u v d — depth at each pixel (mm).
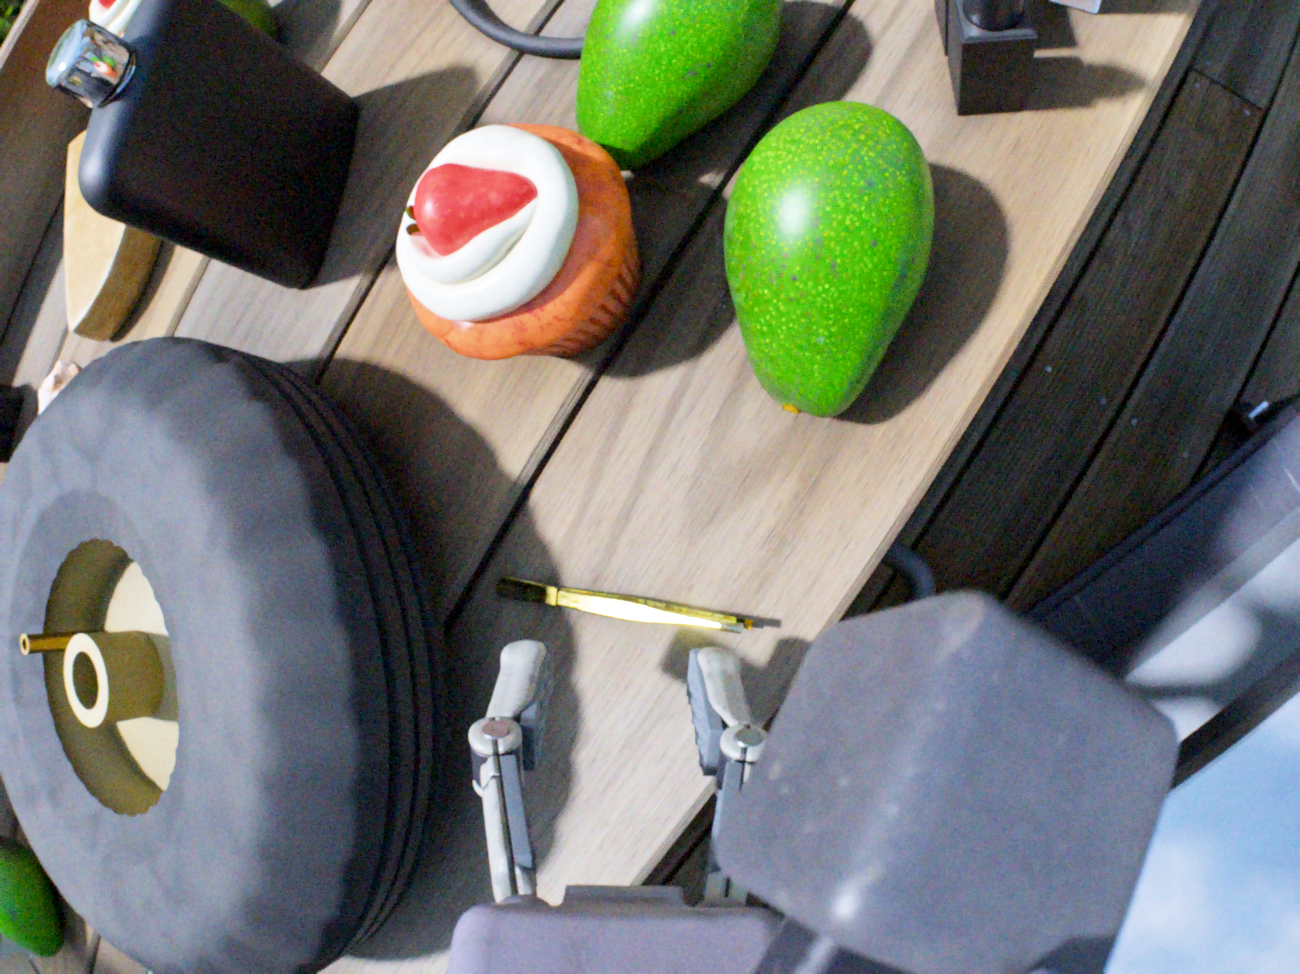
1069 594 776
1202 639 626
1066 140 205
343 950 204
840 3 233
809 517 222
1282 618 601
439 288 194
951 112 217
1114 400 956
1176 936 234
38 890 318
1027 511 984
